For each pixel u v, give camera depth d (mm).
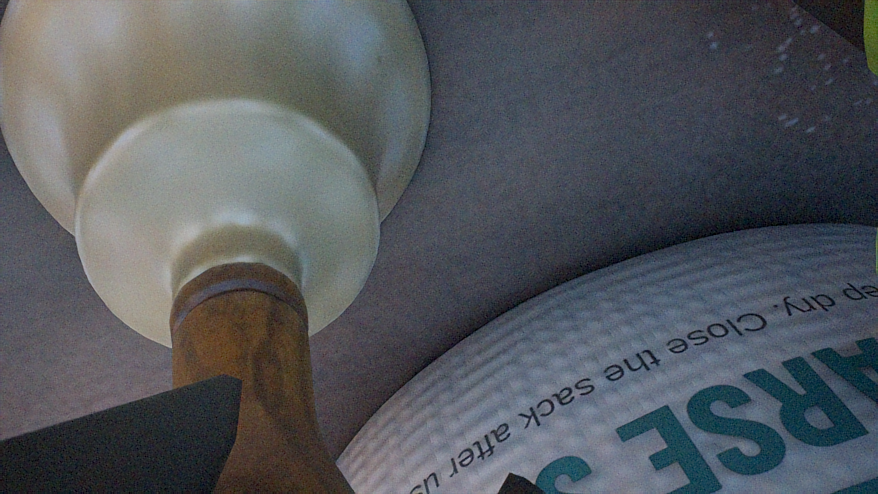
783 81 194
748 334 167
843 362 154
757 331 167
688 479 146
